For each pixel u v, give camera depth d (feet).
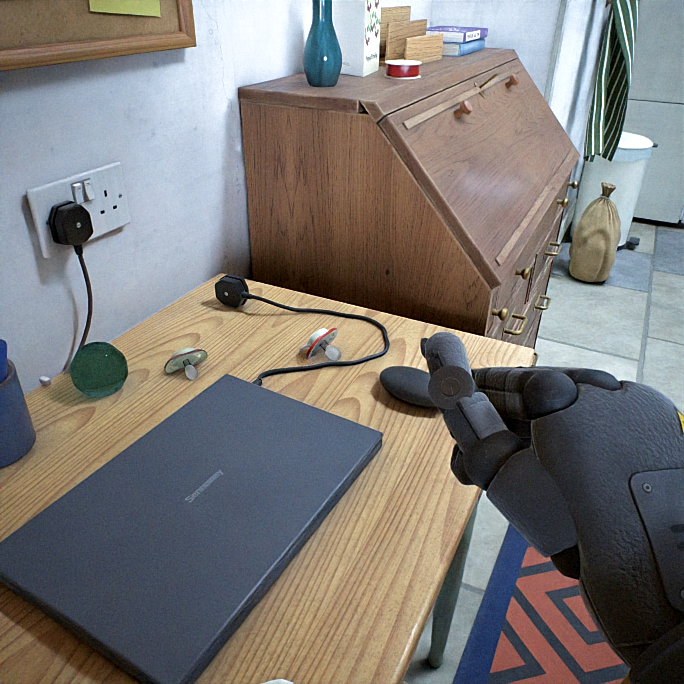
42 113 2.265
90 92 2.435
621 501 0.595
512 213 3.597
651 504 0.591
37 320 2.471
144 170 2.807
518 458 0.660
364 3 3.417
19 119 2.188
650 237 10.713
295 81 3.414
